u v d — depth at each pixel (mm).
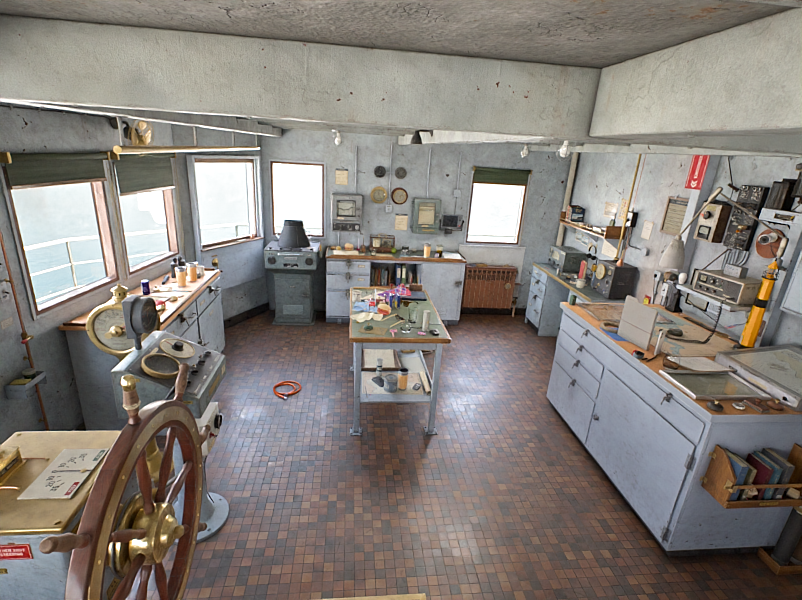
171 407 1410
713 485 2302
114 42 891
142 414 1257
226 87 939
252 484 2905
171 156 4057
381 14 708
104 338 2557
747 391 2437
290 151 5290
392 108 986
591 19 666
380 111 985
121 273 3562
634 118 879
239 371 4308
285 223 5240
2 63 884
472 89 990
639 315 2937
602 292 4515
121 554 1246
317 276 5846
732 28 657
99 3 746
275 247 5190
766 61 601
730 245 3303
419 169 5515
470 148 5492
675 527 2472
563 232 5900
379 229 5718
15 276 2605
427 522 2695
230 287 5221
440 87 981
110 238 3396
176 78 924
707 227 3444
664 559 2544
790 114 566
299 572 2330
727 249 3288
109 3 743
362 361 4013
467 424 3695
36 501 1146
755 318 2854
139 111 1715
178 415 1471
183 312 3458
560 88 1008
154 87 925
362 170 5449
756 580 2450
